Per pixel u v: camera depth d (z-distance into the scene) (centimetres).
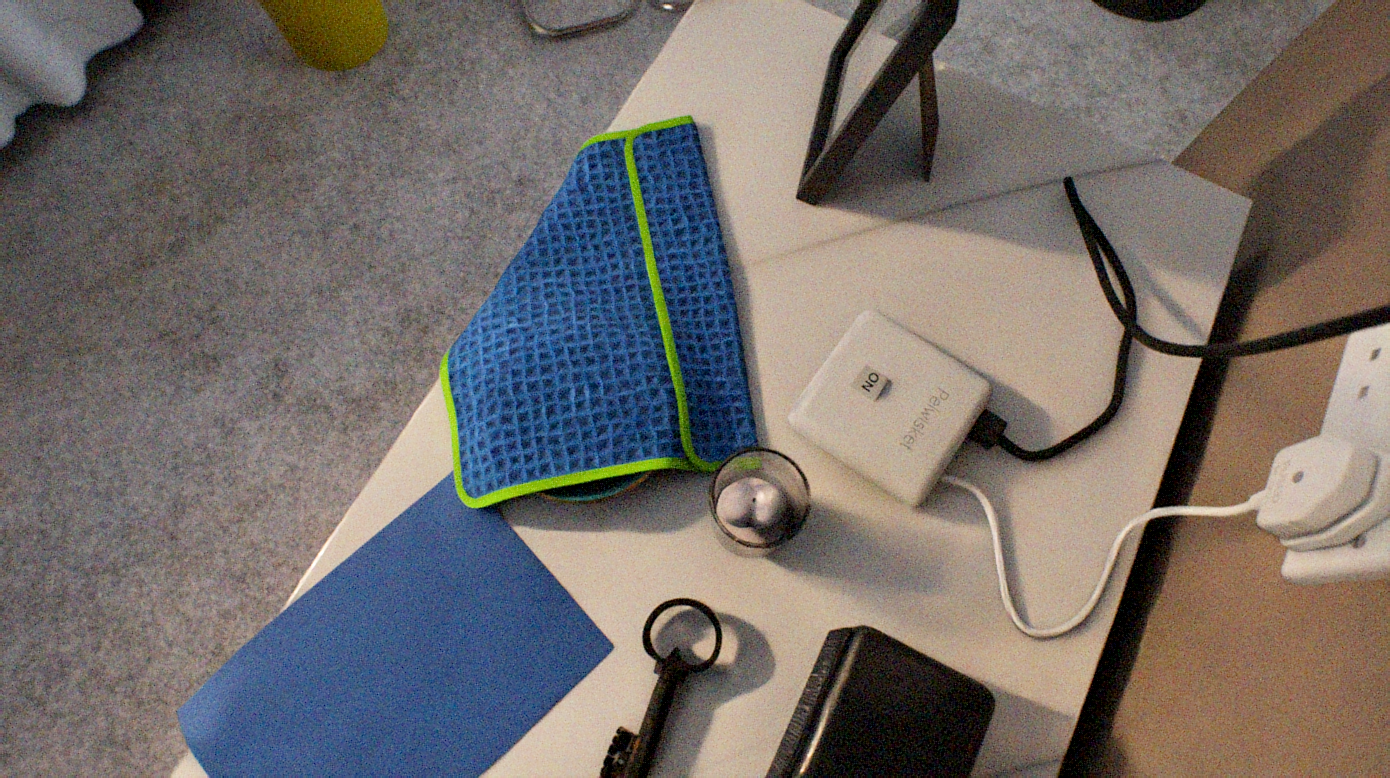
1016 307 53.0
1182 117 146.5
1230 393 51.6
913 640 46.1
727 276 52.2
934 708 39.1
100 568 115.5
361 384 125.6
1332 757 30.9
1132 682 46.2
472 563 46.6
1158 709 42.3
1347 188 50.3
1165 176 56.6
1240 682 37.2
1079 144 57.2
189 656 112.0
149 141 138.5
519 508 47.8
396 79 143.9
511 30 148.1
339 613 45.6
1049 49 150.4
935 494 48.8
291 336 127.8
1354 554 33.2
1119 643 49.9
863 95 44.8
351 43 139.4
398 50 146.0
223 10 147.9
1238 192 66.7
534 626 45.6
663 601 46.3
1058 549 48.0
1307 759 31.7
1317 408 41.8
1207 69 150.2
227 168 137.2
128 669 111.3
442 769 43.1
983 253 54.2
